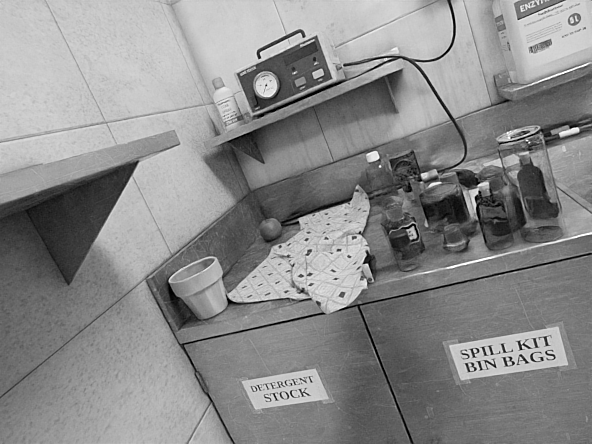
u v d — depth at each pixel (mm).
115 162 440
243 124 1144
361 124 1190
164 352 778
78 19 826
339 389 761
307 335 739
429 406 725
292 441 834
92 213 571
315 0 1112
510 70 993
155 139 518
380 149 1185
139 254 792
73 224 586
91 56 830
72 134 726
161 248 856
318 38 954
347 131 1207
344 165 1227
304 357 757
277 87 999
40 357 561
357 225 902
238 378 814
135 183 841
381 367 725
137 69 962
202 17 1201
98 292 680
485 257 611
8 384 515
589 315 603
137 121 906
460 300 645
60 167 373
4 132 609
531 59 908
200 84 1235
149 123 944
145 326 753
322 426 801
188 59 1211
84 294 654
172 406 757
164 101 1028
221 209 1133
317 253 780
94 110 794
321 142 1237
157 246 847
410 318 677
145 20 1056
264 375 795
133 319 732
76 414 585
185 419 777
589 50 877
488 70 1066
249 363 794
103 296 687
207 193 1090
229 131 1055
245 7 1162
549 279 600
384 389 736
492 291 627
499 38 1037
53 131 691
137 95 933
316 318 722
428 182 1095
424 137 1145
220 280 810
